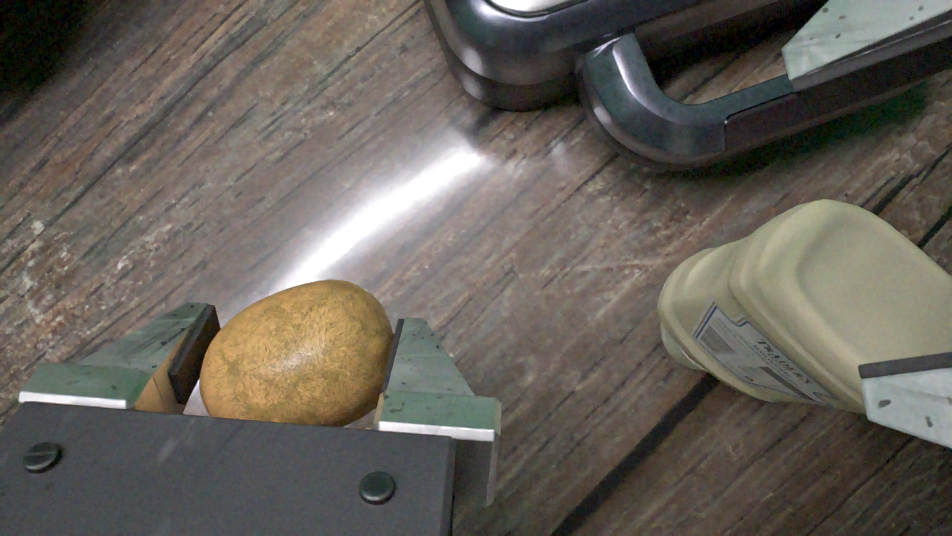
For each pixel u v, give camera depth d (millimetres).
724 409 314
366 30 334
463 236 322
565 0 256
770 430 313
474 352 315
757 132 268
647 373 315
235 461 117
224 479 114
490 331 316
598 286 320
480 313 317
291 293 163
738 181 327
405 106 329
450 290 319
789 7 315
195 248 319
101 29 332
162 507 109
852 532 307
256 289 317
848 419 314
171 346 156
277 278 318
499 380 314
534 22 254
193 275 318
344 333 154
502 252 321
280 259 319
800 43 94
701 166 295
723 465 310
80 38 331
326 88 330
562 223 323
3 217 320
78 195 322
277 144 326
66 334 313
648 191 326
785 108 266
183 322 165
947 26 83
